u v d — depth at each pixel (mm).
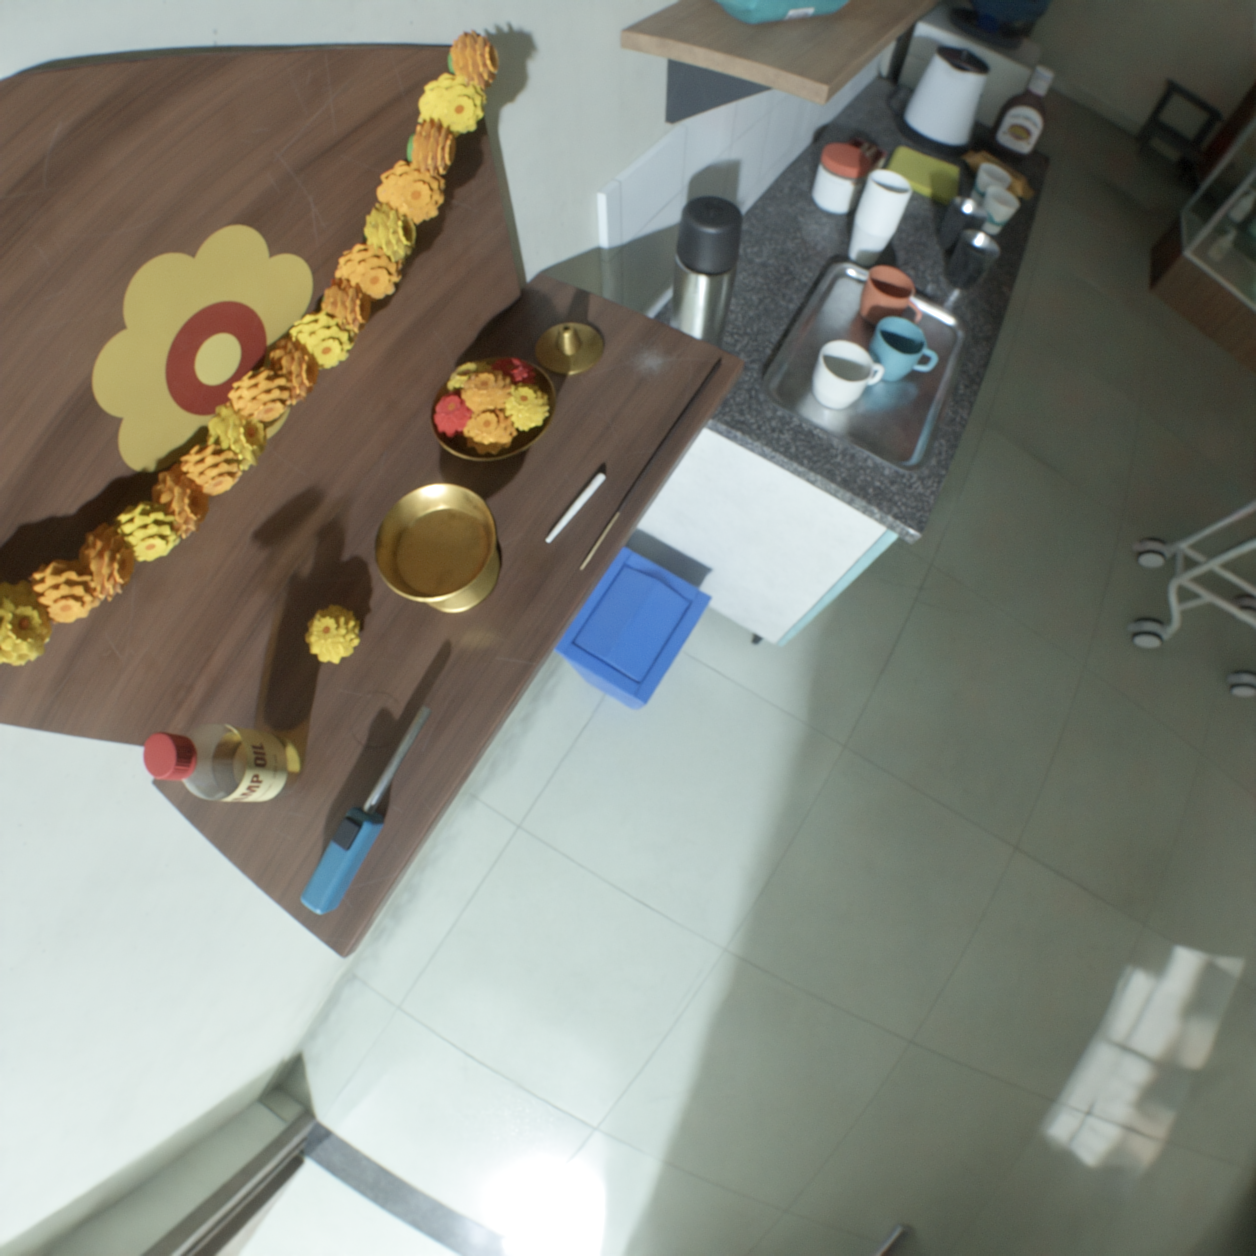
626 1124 1254
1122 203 2186
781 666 1573
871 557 900
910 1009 1310
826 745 1513
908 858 1423
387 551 421
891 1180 1161
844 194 883
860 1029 1303
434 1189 1194
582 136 473
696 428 501
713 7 417
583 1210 1176
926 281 888
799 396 815
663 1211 1171
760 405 816
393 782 427
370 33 242
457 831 1478
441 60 285
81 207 175
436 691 445
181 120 188
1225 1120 1065
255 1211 934
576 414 507
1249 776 1407
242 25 183
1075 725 1496
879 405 810
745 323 858
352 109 263
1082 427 1769
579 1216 1171
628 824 1475
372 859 412
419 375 483
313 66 223
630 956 1384
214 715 443
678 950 1385
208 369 296
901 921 1379
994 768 1476
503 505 485
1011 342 1871
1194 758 1441
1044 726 1500
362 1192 1184
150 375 263
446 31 281
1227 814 1380
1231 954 1246
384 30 248
